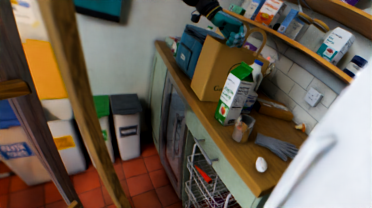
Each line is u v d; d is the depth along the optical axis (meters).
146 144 0.988
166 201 0.930
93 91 0.403
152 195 0.866
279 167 0.579
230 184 0.553
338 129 0.274
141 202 0.780
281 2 0.549
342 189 0.312
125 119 0.603
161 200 0.904
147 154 0.962
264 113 0.768
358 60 0.536
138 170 0.849
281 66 0.864
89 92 0.106
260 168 0.477
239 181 0.521
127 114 0.582
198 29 0.427
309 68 0.812
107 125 0.506
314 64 0.791
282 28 0.620
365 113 0.245
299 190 0.357
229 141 0.489
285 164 0.614
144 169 0.893
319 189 0.334
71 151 0.355
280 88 0.927
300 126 0.898
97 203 0.521
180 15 0.532
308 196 0.352
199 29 0.433
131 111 0.607
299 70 0.832
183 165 0.772
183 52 0.472
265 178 0.498
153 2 0.339
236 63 0.493
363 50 0.660
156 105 0.776
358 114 0.250
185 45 0.455
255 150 0.550
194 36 0.424
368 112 0.242
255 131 0.625
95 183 0.543
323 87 0.819
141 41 0.470
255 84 0.563
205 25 0.732
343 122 0.266
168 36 0.545
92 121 0.135
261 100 0.761
